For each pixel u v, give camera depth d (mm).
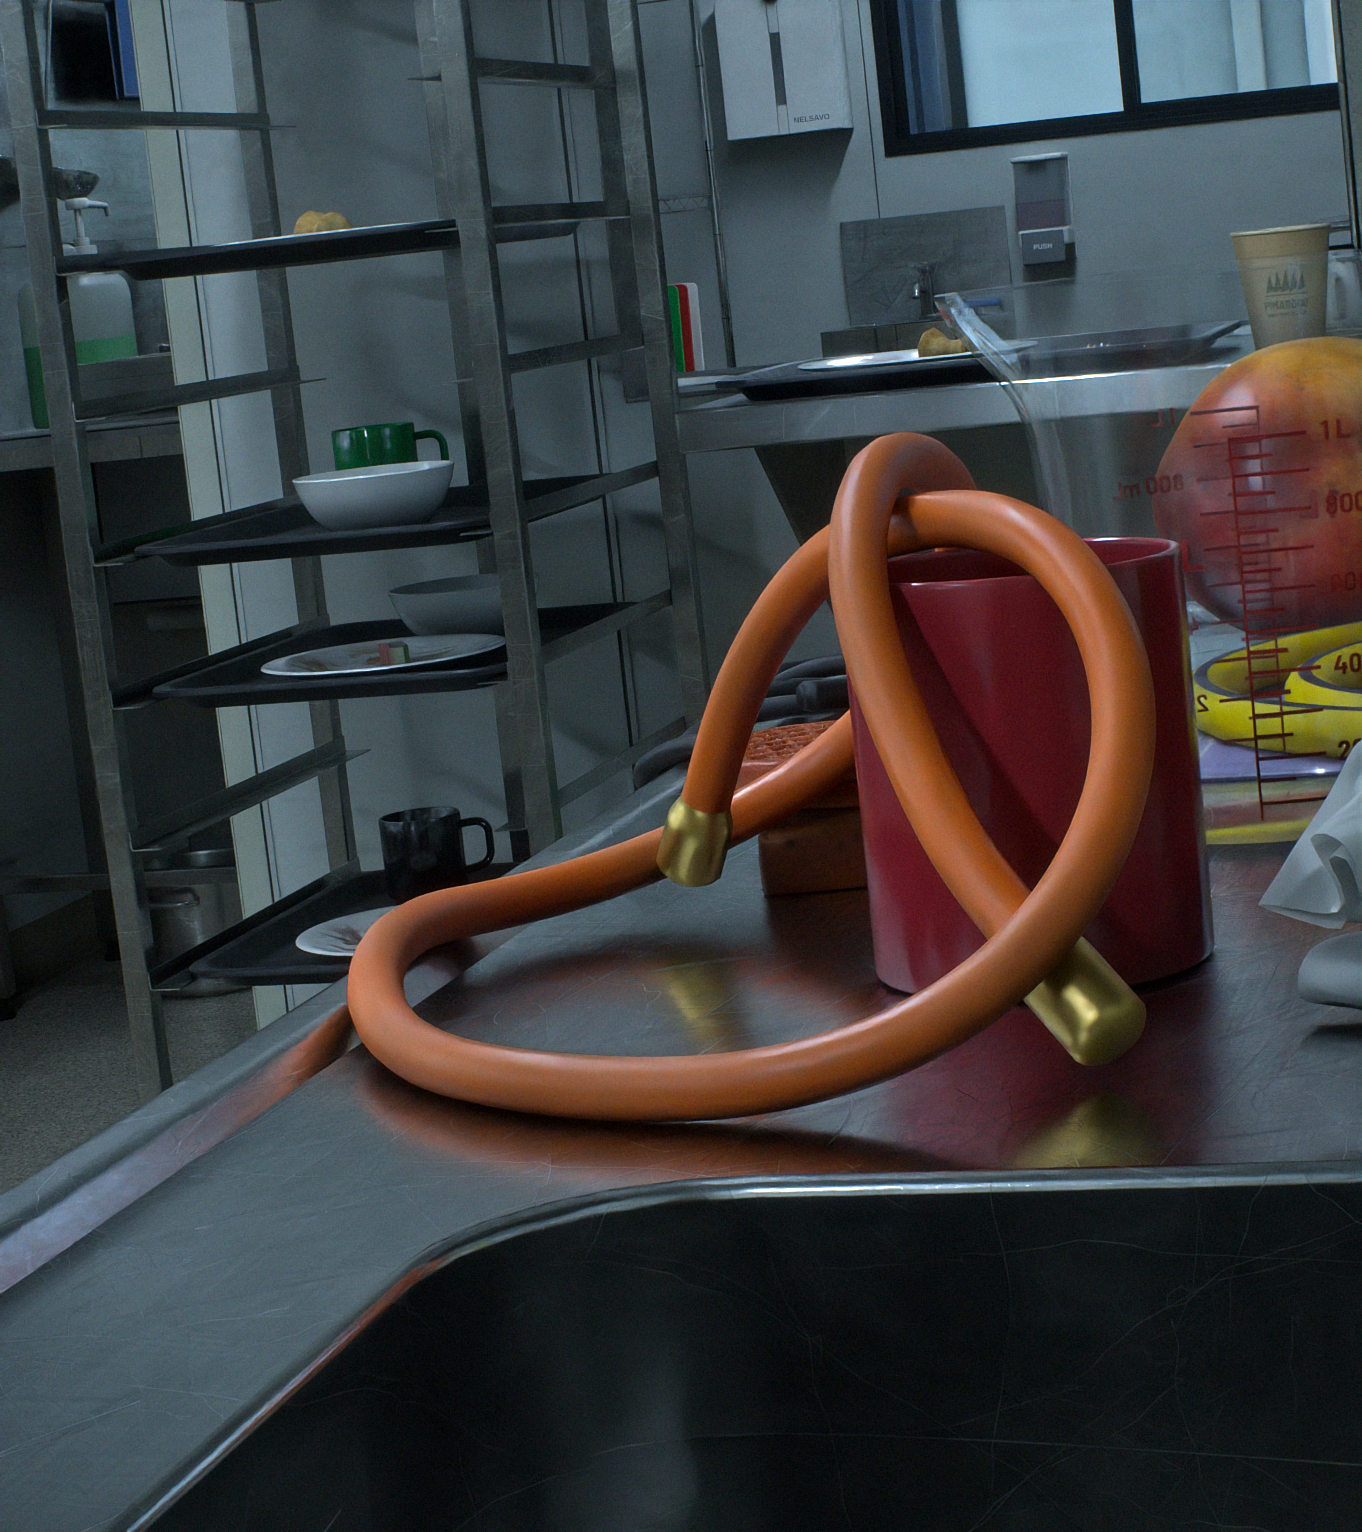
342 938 3107
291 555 2911
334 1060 760
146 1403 535
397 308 3433
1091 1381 615
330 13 3397
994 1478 623
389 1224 624
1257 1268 602
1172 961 753
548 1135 676
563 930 882
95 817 5432
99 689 2928
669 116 7920
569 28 3329
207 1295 590
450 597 3139
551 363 2976
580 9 3322
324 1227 626
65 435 2894
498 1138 677
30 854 5374
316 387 3474
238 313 3484
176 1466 504
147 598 5408
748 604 3384
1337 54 5027
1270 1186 599
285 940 3168
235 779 3577
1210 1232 604
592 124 3340
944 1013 656
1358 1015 701
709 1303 632
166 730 5889
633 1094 671
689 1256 631
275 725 3556
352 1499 559
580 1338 627
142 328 5836
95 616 2917
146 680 2997
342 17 3394
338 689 2914
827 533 792
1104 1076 675
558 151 3353
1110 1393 614
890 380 2952
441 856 3247
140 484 5376
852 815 904
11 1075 4716
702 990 793
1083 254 7702
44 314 2879
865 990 775
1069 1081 674
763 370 3144
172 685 2992
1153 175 7624
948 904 749
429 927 823
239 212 3463
